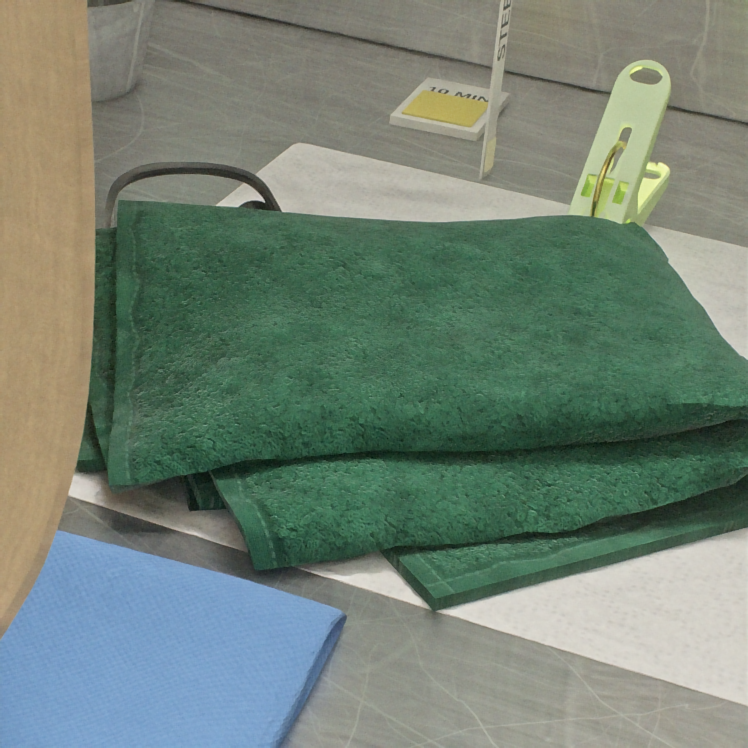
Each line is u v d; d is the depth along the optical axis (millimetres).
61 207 383
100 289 561
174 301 549
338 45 843
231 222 578
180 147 727
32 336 401
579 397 513
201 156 721
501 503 501
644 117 654
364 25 846
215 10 871
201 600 453
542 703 451
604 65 811
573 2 805
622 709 451
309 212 683
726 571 504
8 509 409
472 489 503
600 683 459
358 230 578
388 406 504
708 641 477
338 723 438
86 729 419
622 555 503
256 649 442
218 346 527
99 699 427
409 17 836
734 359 538
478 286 564
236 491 492
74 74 368
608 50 808
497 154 747
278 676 438
